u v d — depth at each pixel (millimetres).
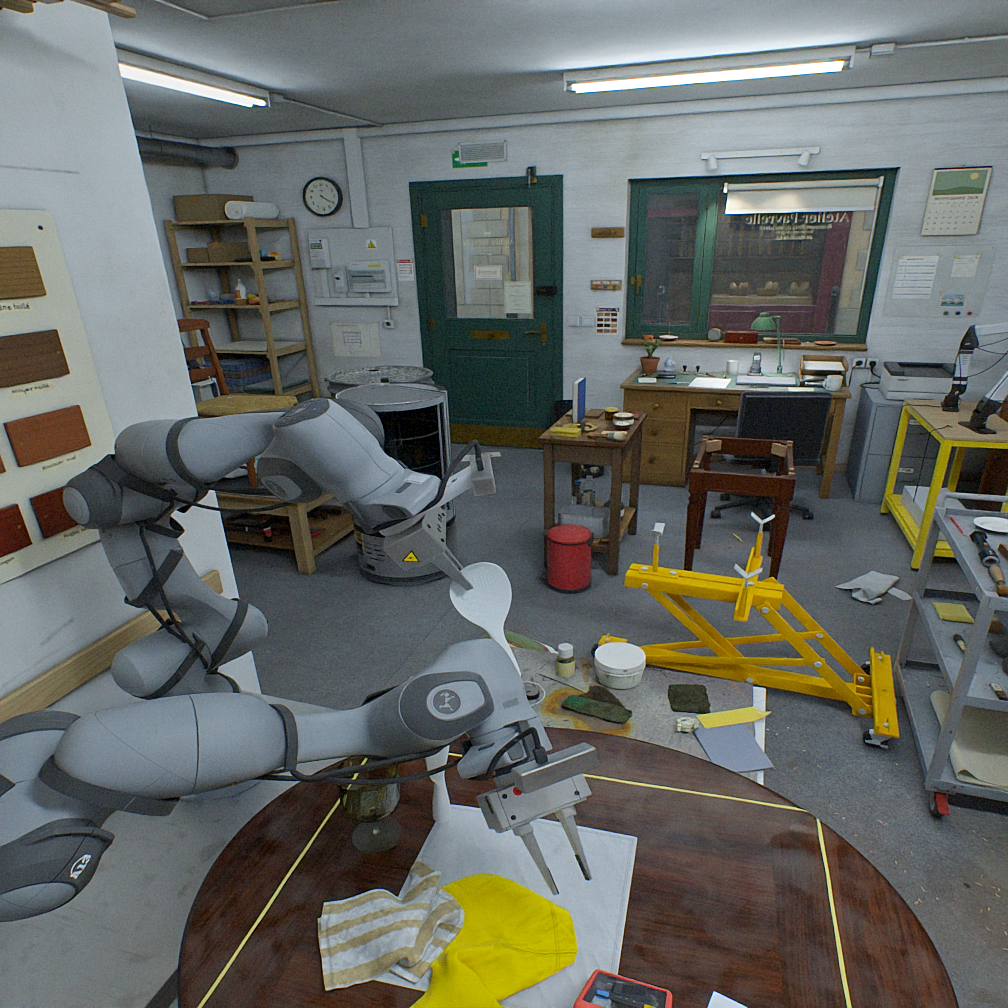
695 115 4210
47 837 618
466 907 947
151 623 1479
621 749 1242
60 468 1249
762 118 4113
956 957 1594
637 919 931
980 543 1967
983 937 1637
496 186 4735
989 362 4275
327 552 3765
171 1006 1316
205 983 864
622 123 4347
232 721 701
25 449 1176
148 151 4517
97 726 657
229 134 5039
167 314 1446
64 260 1210
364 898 954
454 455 5386
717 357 4759
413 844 1056
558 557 3208
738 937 904
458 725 812
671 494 4478
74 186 1222
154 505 1115
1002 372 4276
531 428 5402
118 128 1289
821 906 942
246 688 1832
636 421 3476
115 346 1339
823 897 955
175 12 2329
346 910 944
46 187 1176
